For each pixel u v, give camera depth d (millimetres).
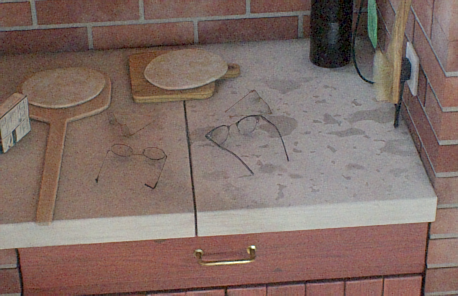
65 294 2316
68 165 2326
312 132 2416
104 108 2508
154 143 2391
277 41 2780
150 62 2646
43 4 2685
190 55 2674
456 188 2237
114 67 2684
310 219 2205
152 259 2276
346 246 2297
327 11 2567
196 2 2712
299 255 2300
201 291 2332
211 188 2244
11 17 2696
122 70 2670
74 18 2711
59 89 2562
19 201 2220
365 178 2263
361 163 2309
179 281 2322
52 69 2642
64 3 2688
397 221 2224
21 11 2690
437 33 2136
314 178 2266
